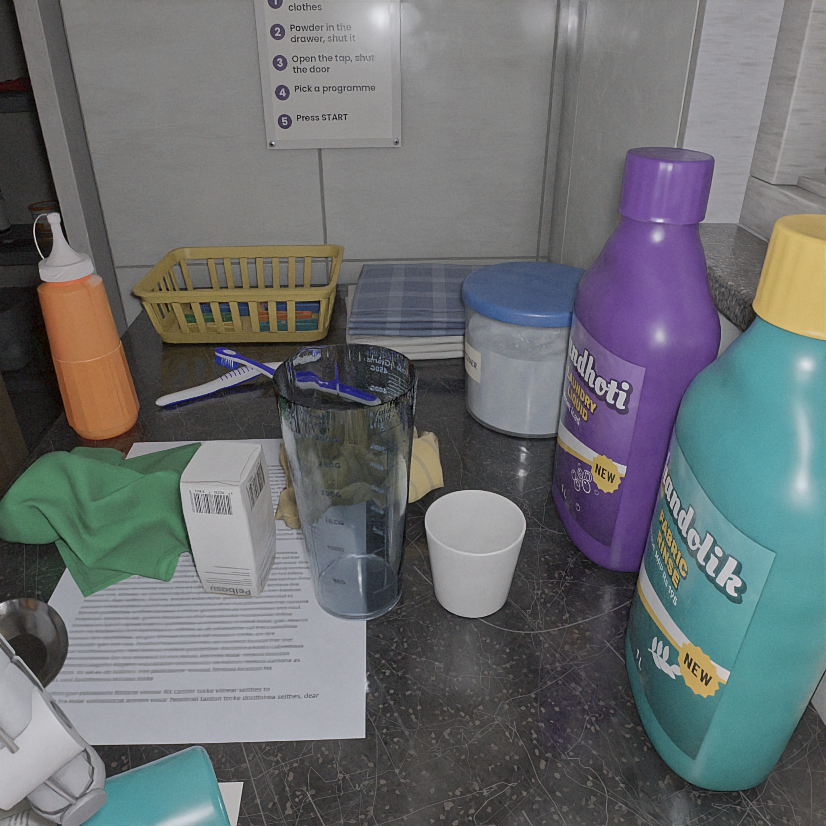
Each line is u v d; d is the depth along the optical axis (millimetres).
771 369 247
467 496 437
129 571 445
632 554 439
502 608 428
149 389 682
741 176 540
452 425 620
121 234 905
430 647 401
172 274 843
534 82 835
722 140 524
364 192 895
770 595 251
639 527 428
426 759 339
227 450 420
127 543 465
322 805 318
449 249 941
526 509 514
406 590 442
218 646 401
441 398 664
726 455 261
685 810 313
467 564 390
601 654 396
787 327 239
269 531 447
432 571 422
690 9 486
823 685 357
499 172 890
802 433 237
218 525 404
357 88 824
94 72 800
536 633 410
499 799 320
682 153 369
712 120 516
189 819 251
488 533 445
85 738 346
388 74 818
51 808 187
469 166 884
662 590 321
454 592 410
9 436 1947
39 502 450
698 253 375
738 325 418
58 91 820
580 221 790
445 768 335
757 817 309
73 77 862
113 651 396
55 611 406
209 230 909
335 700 369
